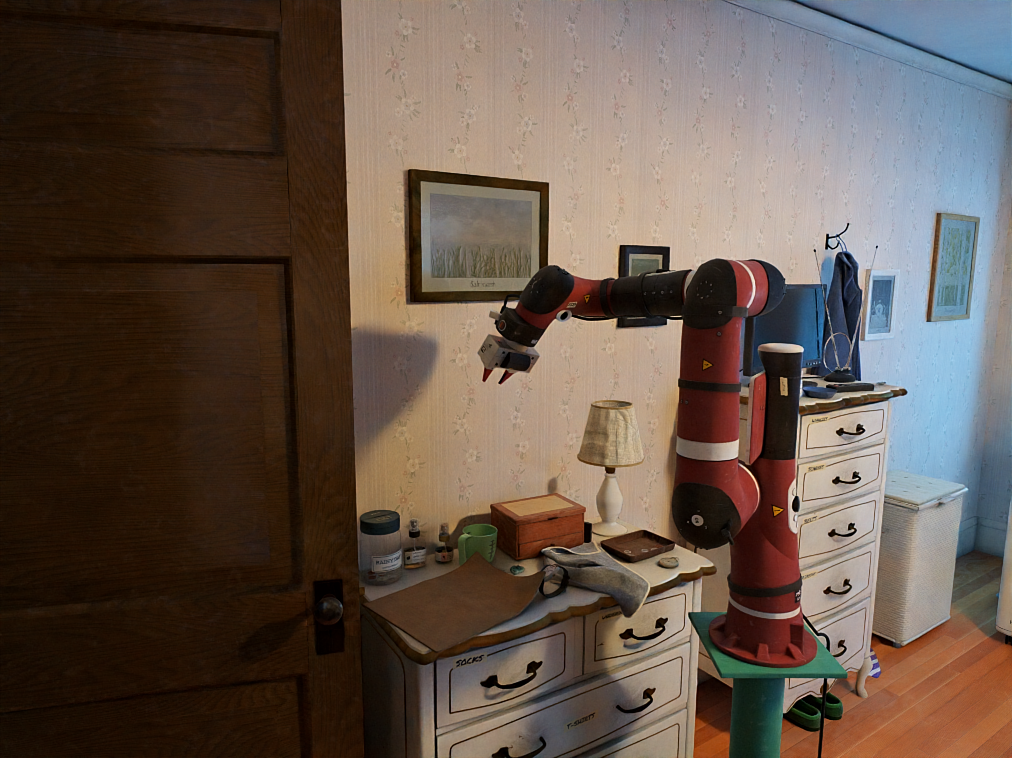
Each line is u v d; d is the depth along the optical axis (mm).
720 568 2303
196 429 1234
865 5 2440
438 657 1377
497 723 1492
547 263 1930
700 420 1183
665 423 2323
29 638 1221
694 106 2208
